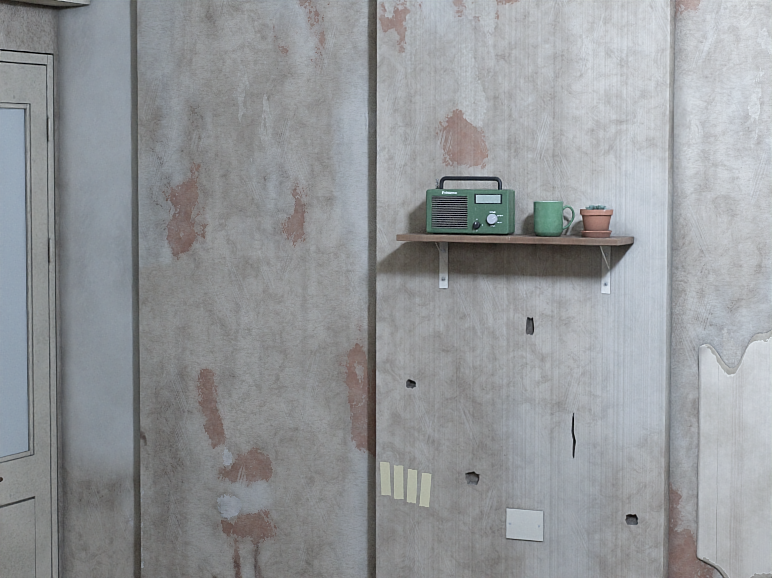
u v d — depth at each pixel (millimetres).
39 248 5916
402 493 5486
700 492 5178
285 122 5625
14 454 5837
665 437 5165
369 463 5584
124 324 5933
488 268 5334
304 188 5613
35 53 5865
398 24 5399
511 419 5335
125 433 5957
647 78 5112
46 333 5965
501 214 5199
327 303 5606
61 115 5979
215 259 5751
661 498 5171
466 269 5361
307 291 5631
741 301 5100
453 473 5418
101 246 5949
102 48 5902
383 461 5505
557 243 5083
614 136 5160
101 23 5897
